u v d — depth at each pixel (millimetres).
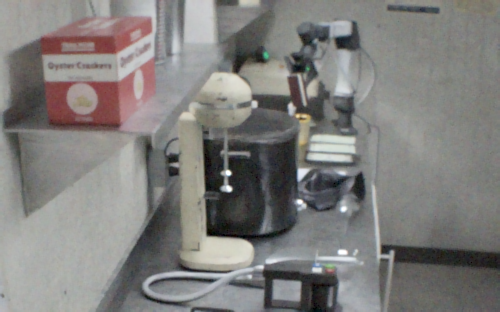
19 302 1263
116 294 1784
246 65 3293
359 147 2865
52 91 1127
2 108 1140
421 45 3375
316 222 2234
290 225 2223
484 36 3269
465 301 3504
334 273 1711
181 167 1914
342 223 2219
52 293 1414
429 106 3500
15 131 1139
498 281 3662
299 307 1778
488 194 3618
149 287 1921
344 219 2245
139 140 1953
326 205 2319
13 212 1213
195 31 2994
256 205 2097
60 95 1127
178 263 2034
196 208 1956
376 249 2051
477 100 3420
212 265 1961
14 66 1168
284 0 3448
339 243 2096
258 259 2031
